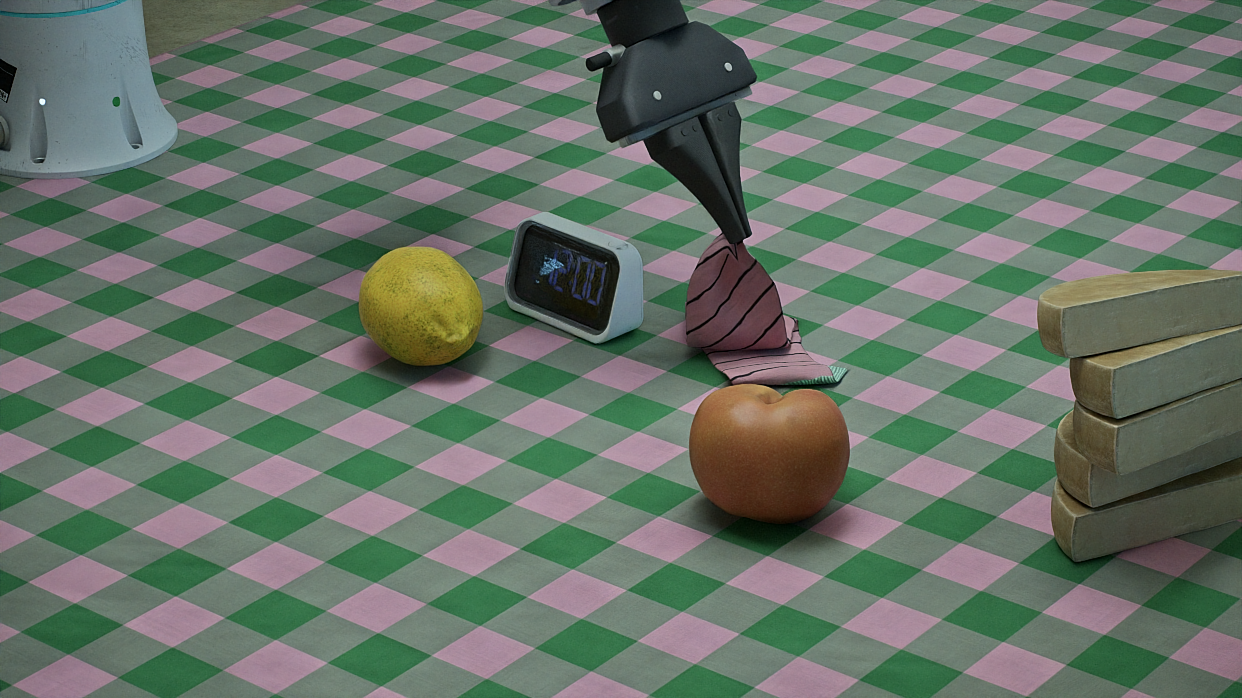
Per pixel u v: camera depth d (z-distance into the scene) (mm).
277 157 2210
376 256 2037
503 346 1900
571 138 2235
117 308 1965
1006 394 1823
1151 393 1594
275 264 2027
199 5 4889
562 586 1617
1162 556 1635
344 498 1715
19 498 1722
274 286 1993
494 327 1927
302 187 2155
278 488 1728
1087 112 2265
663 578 1623
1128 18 2463
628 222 2083
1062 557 1636
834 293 1966
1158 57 2375
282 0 4905
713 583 1617
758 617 1583
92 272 2021
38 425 1809
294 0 4903
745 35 2442
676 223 2080
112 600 1612
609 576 1626
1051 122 2247
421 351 1839
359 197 2135
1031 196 2113
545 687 1522
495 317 1941
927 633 1564
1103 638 1556
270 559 1650
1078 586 1606
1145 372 1589
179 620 1591
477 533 1673
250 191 2150
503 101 2311
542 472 1740
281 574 1635
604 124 1791
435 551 1655
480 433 1788
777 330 1860
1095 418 1591
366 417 1810
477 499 1711
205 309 1961
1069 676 1522
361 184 2158
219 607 1603
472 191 2142
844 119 2261
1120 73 2342
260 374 1869
